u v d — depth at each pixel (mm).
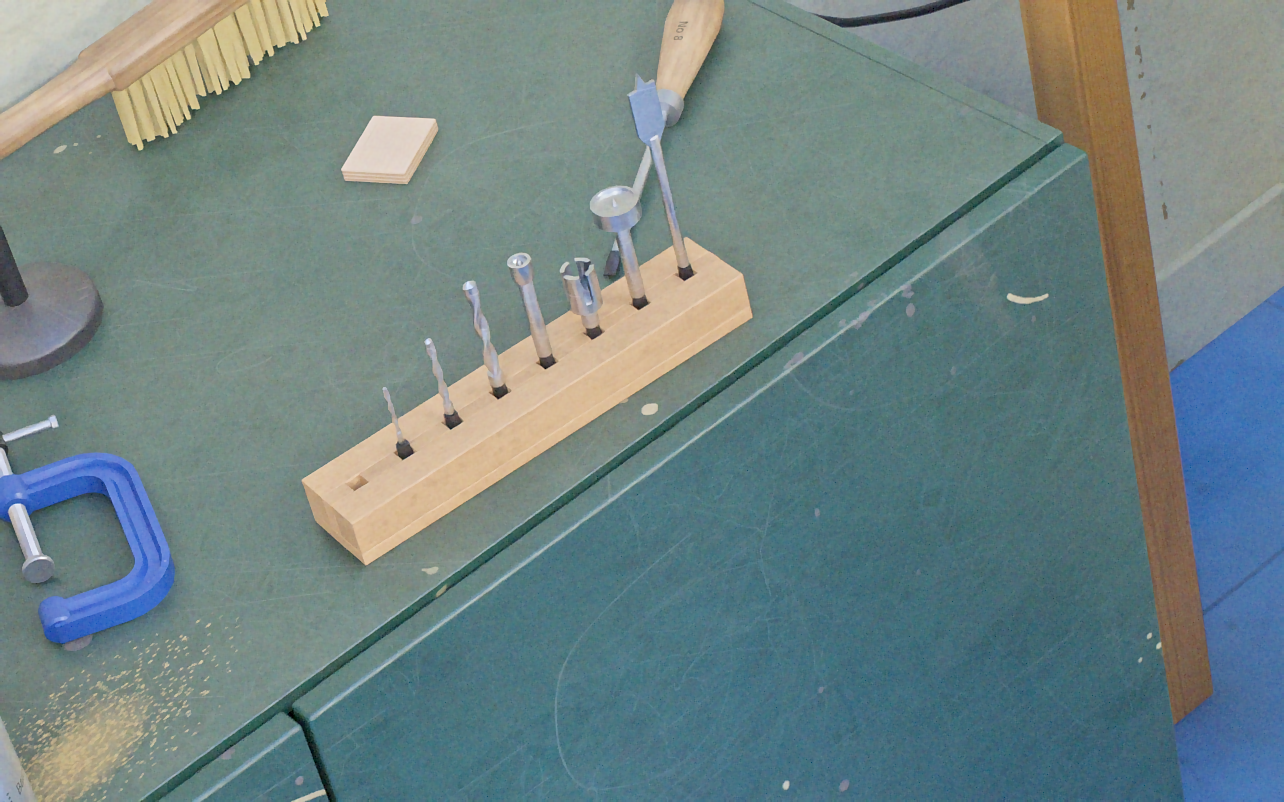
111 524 1872
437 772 1794
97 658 1796
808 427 1850
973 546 1971
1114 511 2033
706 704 1894
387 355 1915
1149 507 2565
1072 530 2018
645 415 1822
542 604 1788
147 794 1713
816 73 2001
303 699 1737
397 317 1938
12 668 1808
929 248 1865
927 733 2017
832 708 1958
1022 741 2073
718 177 1954
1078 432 1984
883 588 1940
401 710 1760
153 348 1976
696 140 1984
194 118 2136
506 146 2029
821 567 1903
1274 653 2727
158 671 1776
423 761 1785
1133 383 2494
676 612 1849
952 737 2032
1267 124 2945
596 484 1797
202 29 2105
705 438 1807
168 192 2085
